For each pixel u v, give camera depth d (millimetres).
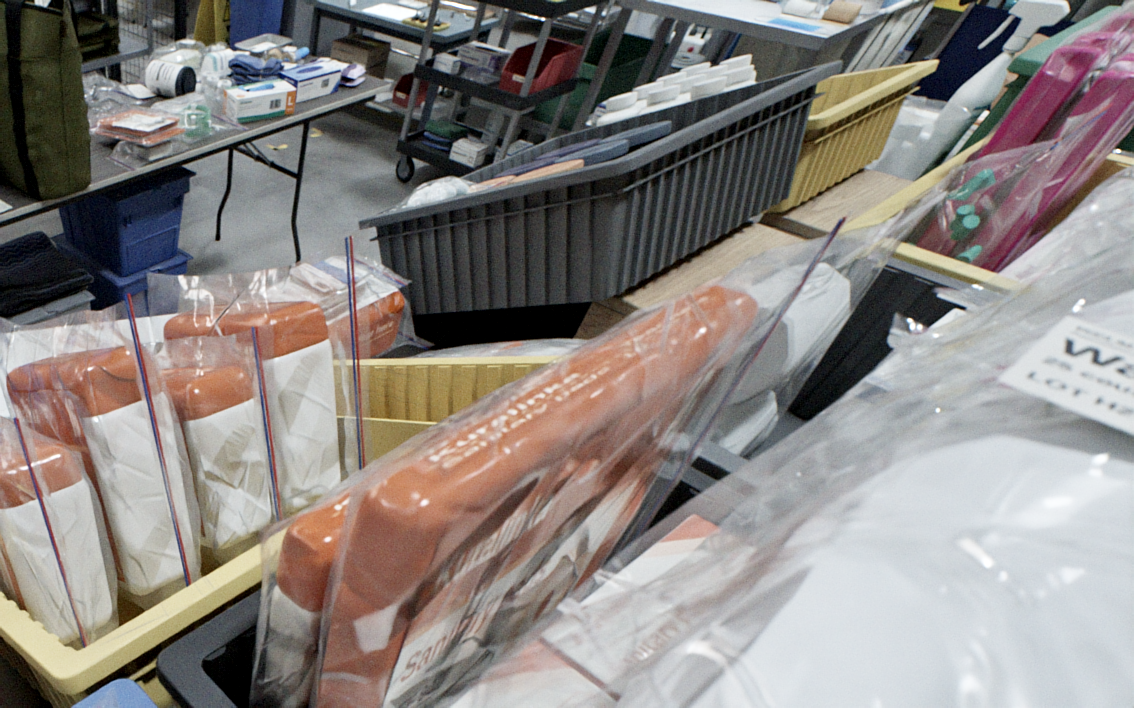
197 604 450
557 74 3212
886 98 1106
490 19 3775
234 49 4963
